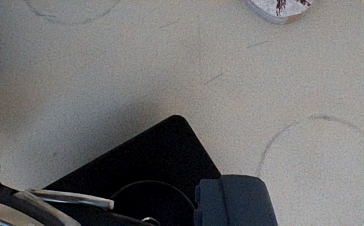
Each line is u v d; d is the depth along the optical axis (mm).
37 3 399
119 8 401
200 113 383
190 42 397
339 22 409
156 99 384
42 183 364
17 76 383
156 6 404
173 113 382
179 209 249
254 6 400
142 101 383
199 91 388
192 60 394
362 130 387
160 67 391
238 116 385
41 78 383
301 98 391
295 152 380
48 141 372
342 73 398
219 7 406
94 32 395
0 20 393
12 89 380
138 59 391
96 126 376
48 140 372
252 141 380
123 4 402
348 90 395
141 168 276
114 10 401
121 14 400
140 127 378
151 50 394
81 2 401
